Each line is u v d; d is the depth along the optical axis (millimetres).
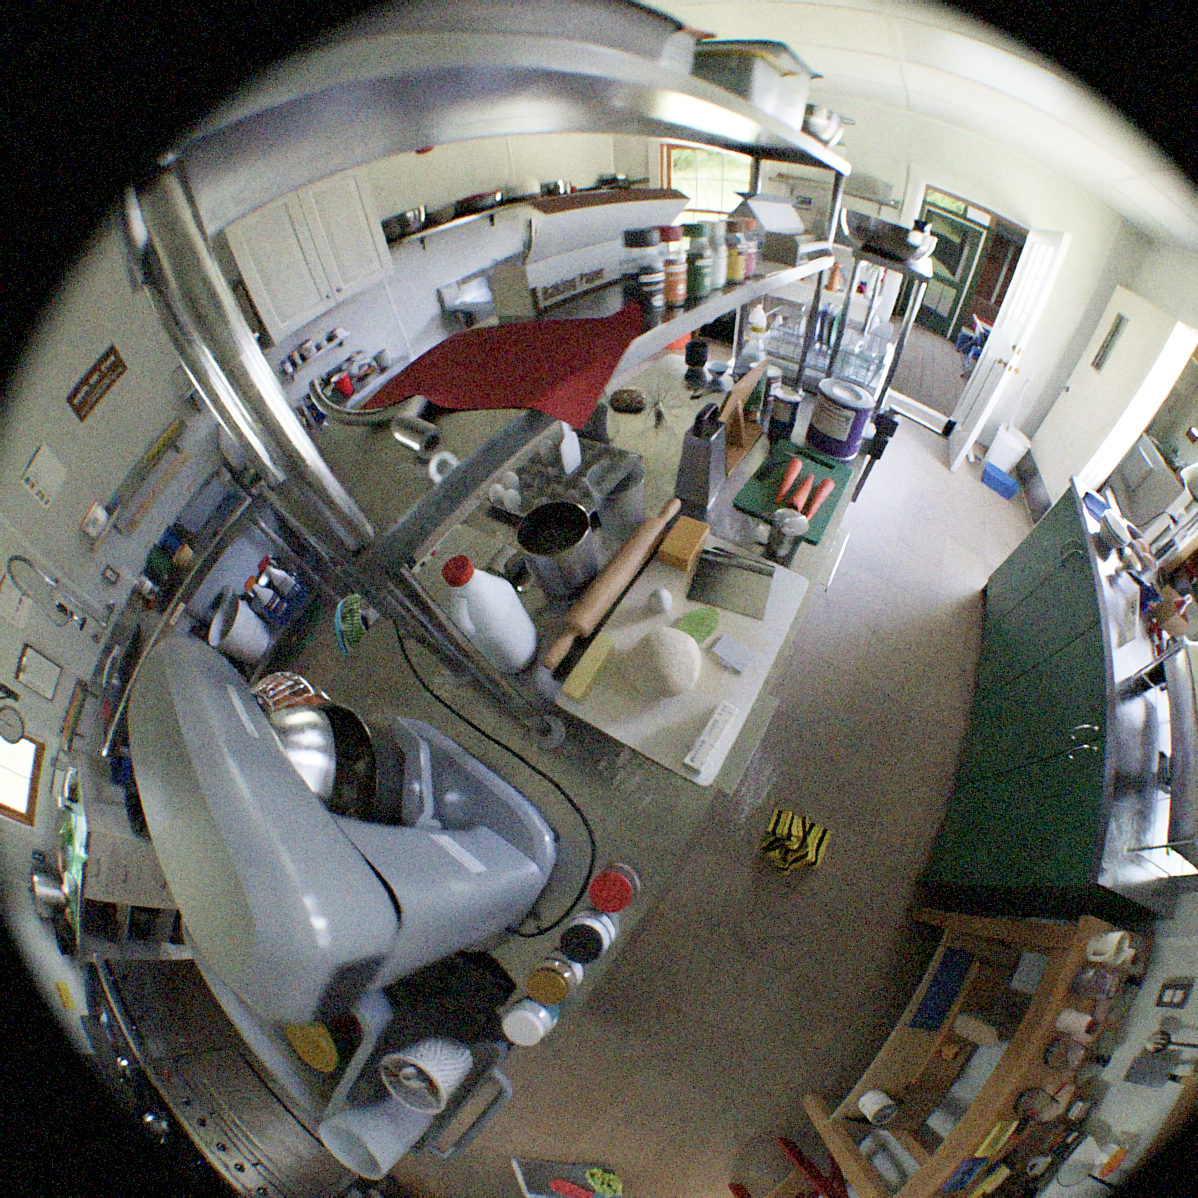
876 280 1189
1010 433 2190
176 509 954
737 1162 697
